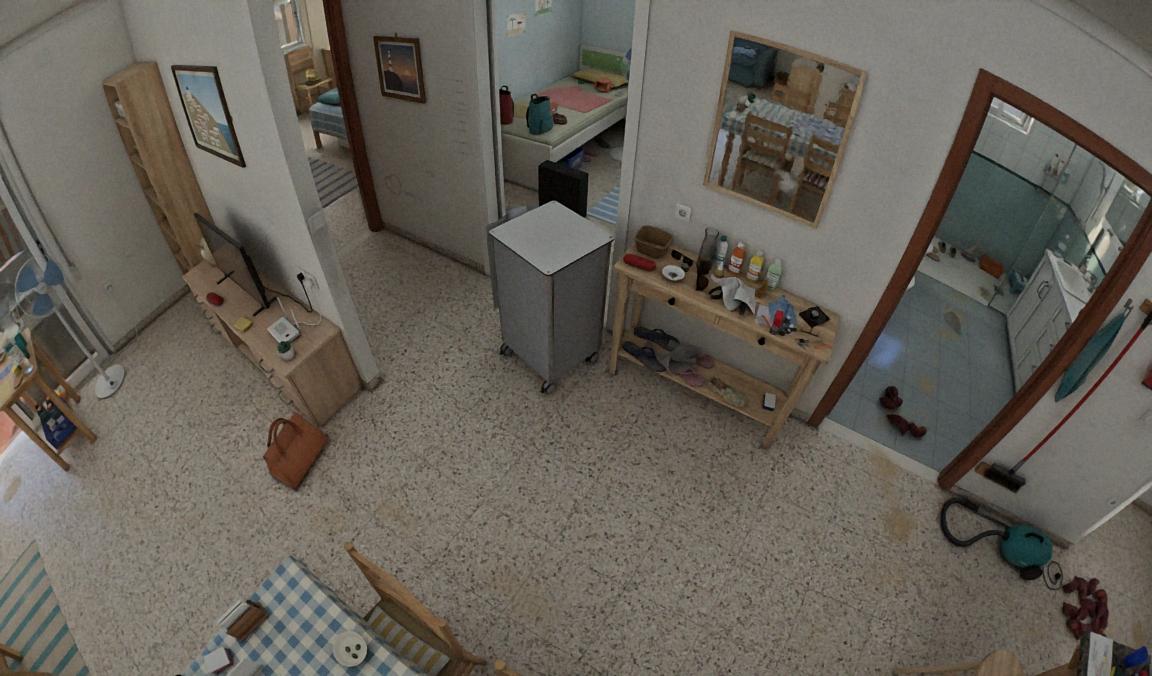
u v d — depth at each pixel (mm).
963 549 2052
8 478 1951
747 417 2721
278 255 2379
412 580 2044
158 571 1851
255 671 1082
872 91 1488
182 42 1653
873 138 1597
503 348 2961
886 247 1829
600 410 2746
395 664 1181
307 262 2180
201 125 2023
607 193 4315
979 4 1037
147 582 1792
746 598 2008
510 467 2487
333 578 2006
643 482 2444
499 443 2583
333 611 1270
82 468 2165
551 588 2058
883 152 1605
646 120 2125
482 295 3364
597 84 4789
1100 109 924
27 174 1767
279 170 1792
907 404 2771
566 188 3825
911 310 3404
